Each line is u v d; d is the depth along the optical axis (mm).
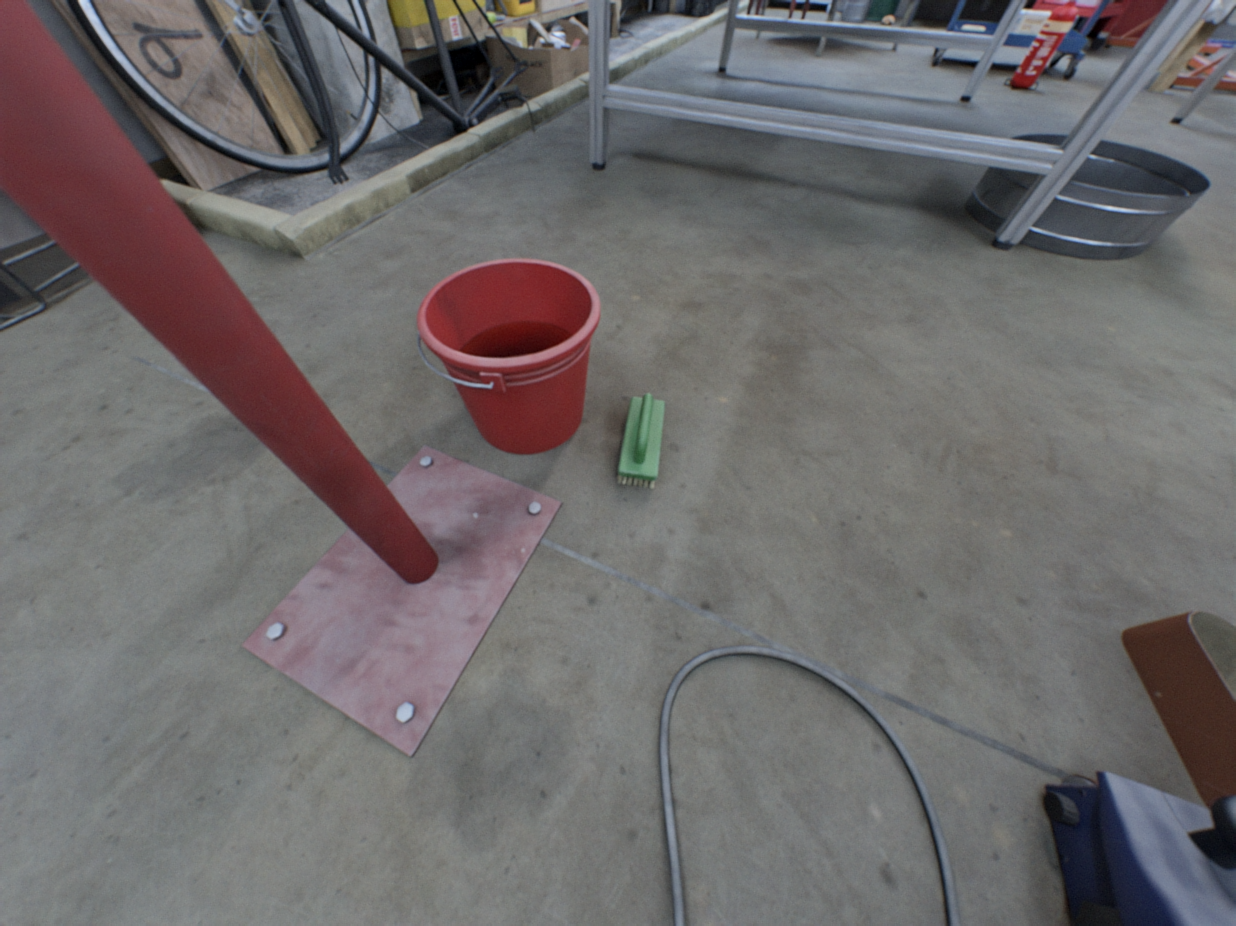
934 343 880
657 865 393
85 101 175
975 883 389
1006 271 1063
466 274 623
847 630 525
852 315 938
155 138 1138
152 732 451
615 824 411
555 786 428
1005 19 1822
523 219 1207
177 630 515
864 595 552
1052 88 2221
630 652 506
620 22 3205
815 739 455
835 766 441
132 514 611
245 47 1216
